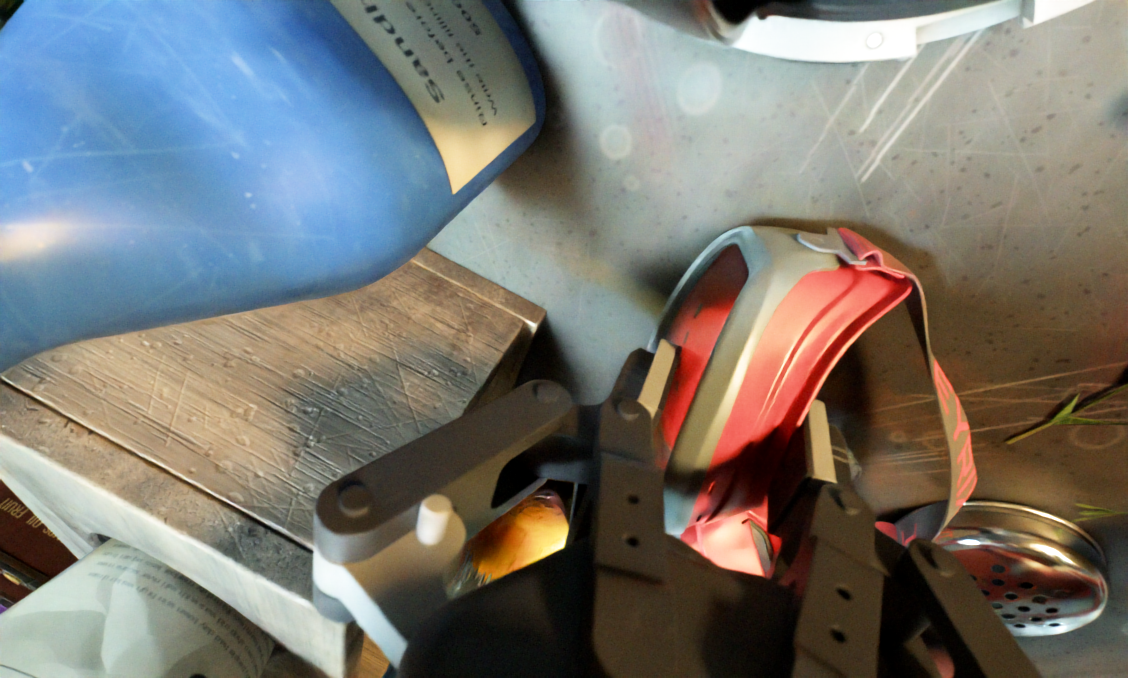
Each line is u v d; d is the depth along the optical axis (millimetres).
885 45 120
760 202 172
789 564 125
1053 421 182
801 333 144
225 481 152
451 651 75
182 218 87
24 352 79
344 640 150
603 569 83
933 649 262
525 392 123
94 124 81
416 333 204
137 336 171
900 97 142
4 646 153
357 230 109
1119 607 224
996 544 203
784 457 145
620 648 72
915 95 140
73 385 156
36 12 85
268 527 148
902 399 199
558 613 83
